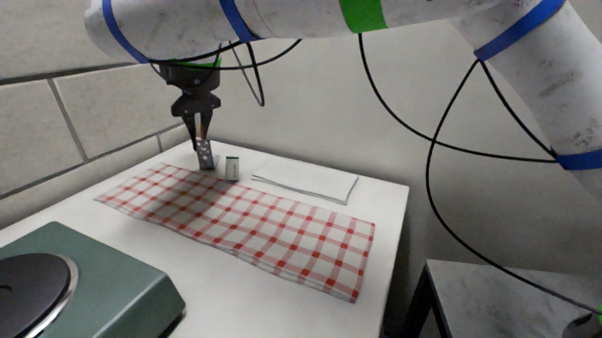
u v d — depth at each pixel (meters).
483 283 0.453
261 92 0.397
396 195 0.672
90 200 0.621
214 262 0.478
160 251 0.497
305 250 0.505
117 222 0.560
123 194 0.639
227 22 0.301
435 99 0.612
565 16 0.323
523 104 0.551
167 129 0.860
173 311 0.371
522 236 0.672
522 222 0.657
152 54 0.375
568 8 0.326
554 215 0.621
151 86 0.773
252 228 0.552
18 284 0.329
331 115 0.731
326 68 0.679
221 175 0.730
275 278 0.453
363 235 0.542
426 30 0.560
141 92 0.750
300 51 0.686
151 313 0.344
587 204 0.585
